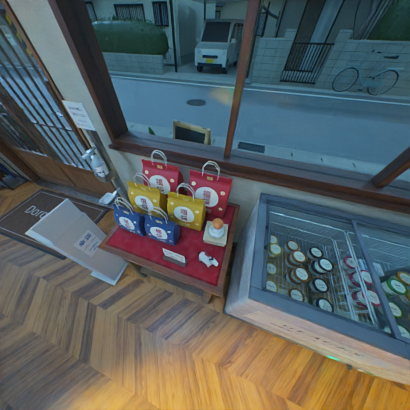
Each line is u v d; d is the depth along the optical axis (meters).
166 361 1.057
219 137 3.172
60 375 1.013
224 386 0.985
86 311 1.239
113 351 1.088
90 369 1.031
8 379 1.000
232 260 1.514
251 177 0.885
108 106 0.956
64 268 1.456
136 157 1.136
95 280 1.389
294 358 1.070
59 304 1.269
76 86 0.872
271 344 1.117
